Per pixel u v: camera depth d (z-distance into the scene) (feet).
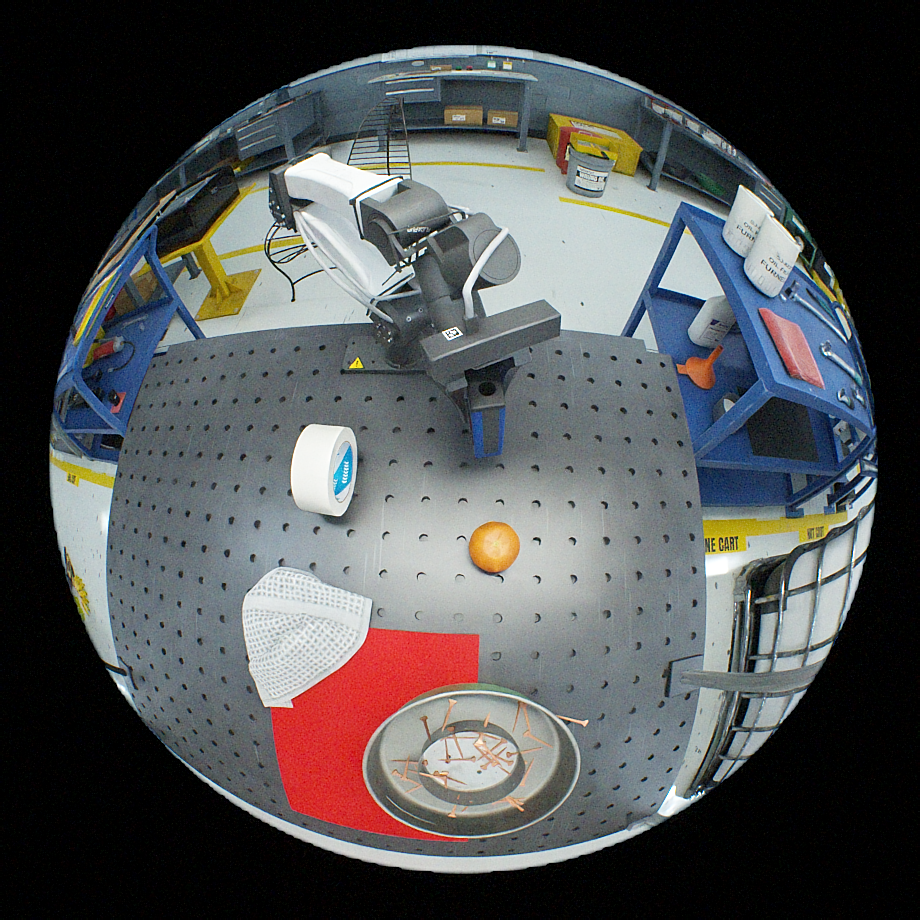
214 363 2.085
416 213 1.076
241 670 1.445
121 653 1.310
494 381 1.334
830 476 2.688
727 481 3.750
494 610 1.610
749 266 1.849
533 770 1.294
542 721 1.398
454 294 1.256
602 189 6.490
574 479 1.833
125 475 1.792
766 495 3.683
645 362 2.101
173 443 1.879
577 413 1.963
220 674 1.420
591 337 2.165
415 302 1.625
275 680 1.346
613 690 1.456
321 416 1.941
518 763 1.285
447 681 1.478
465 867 0.788
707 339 2.946
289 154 6.538
